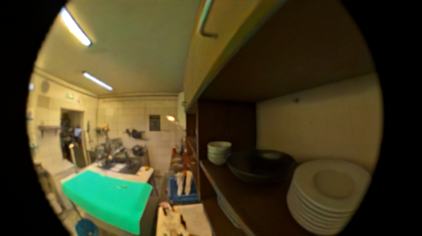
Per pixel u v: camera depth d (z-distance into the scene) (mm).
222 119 424
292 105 274
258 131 458
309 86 182
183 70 1715
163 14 542
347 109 72
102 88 1813
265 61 128
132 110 2613
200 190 378
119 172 1100
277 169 213
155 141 2759
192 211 725
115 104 2439
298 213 51
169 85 2428
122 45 769
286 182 157
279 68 139
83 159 1435
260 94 322
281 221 63
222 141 418
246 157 306
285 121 306
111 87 1920
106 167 1087
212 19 148
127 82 1869
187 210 735
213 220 241
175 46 1046
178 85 2476
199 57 271
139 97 2694
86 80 1123
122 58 1014
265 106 413
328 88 130
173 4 454
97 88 1709
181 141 2748
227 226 204
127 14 395
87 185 461
